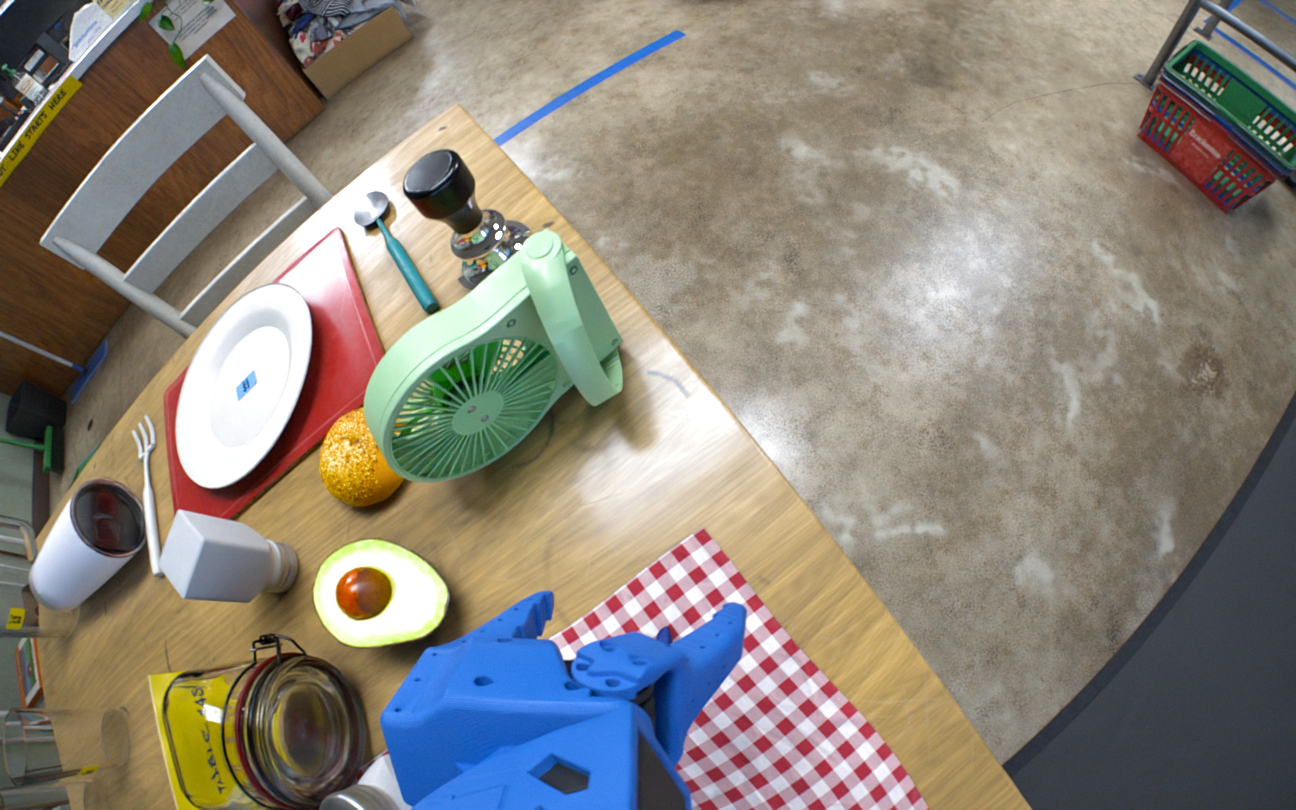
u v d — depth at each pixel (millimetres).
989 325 1011
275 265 467
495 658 118
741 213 1238
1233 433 780
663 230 1271
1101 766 677
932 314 1050
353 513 348
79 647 391
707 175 1300
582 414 331
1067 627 790
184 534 264
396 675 304
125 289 586
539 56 1664
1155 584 756
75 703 370
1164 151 994
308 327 388
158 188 1682
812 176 1229
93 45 1119
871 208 1164
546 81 1595
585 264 367
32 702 1086
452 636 304
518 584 306
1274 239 851
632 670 114
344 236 447
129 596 388
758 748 247
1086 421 895
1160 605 738
